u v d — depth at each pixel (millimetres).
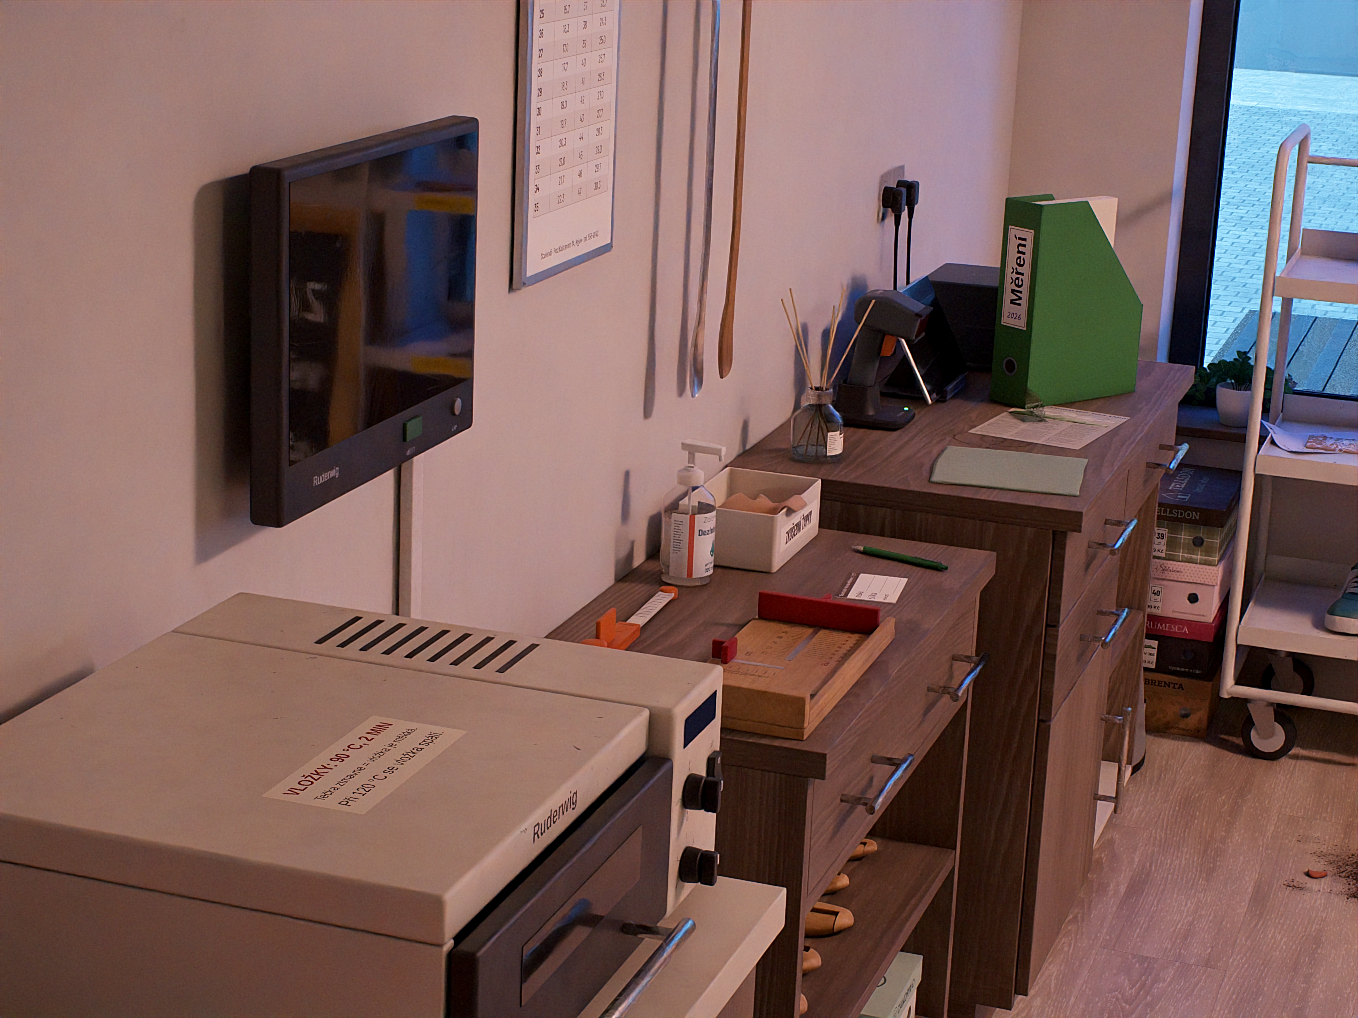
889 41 4093
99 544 2006
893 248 4292
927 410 3897
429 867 1529
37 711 1749
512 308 2744
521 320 2773
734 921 1883
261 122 2167
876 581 3213
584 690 1835
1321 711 5075
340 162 2171
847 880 3304
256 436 2142
